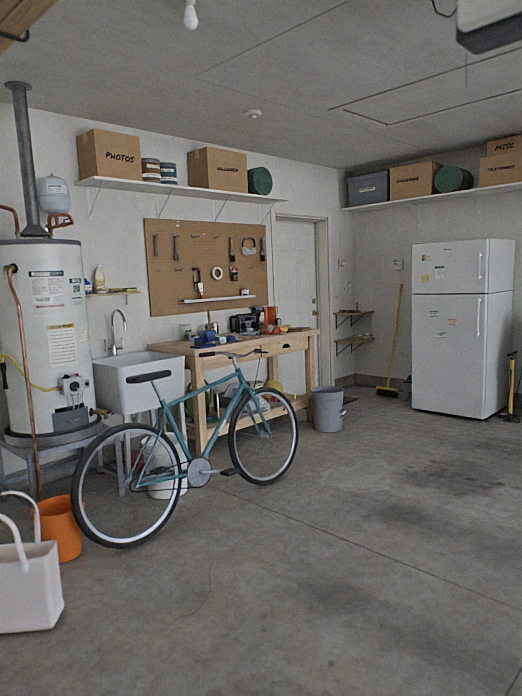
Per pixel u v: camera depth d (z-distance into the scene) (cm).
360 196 565.2
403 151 510.9
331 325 595.5
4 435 332.0
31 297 294.4
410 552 256.9
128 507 321.9
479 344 453.2
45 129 347.8
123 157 359.7
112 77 295.0
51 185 331.6
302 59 281.5
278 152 492.7
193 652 194.6
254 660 189.2
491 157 461.2
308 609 216.7
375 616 210.5
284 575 241.9
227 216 470.5
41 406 304.2
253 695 173.5
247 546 269.3
